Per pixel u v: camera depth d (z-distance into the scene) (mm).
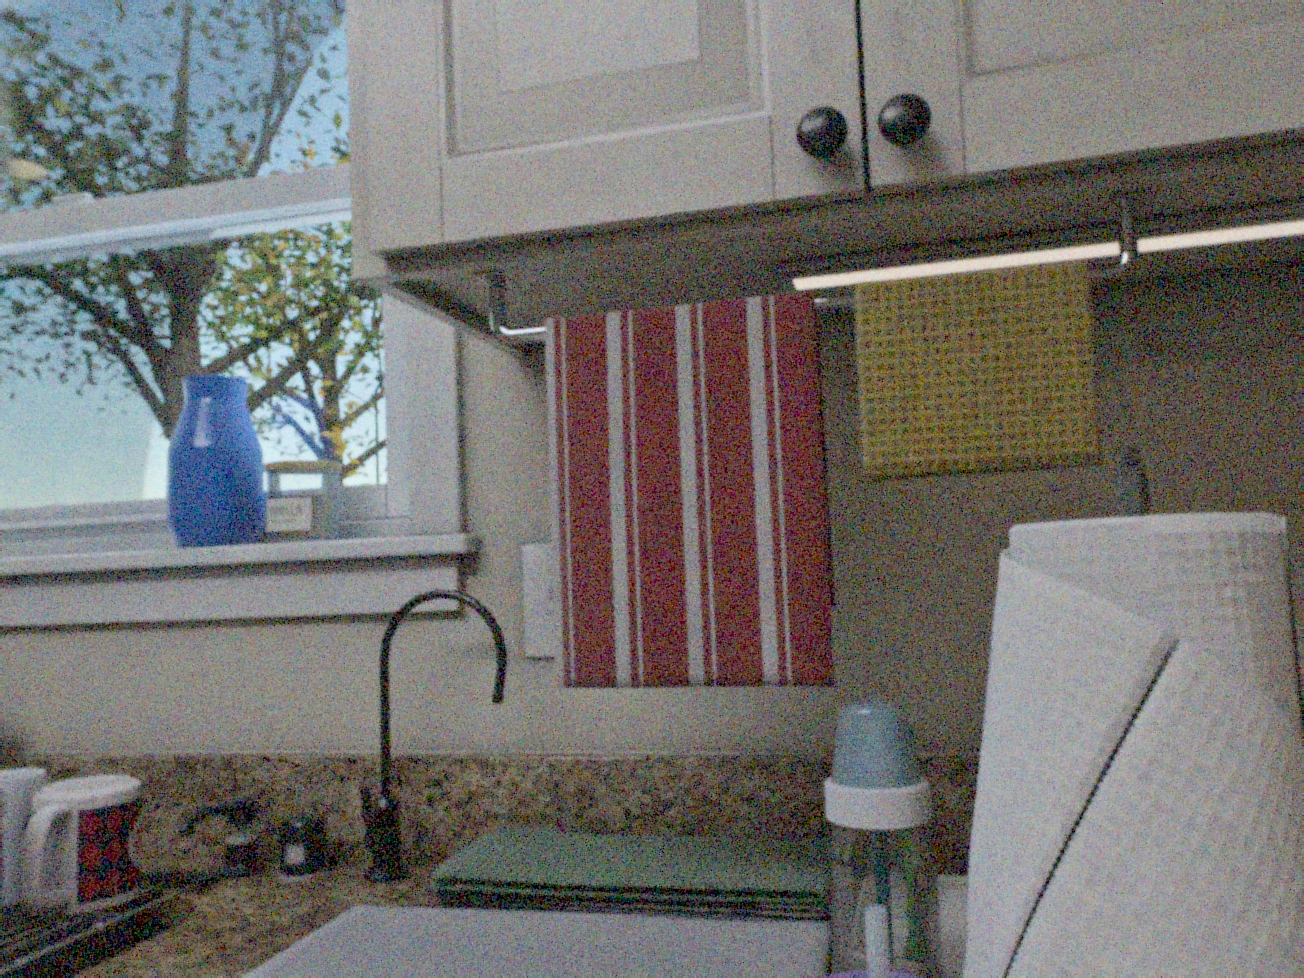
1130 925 384
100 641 1175
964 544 945
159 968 780
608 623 730
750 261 810
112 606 1158
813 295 712
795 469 706
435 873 870
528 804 1013
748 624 709
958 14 653
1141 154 626
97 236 1328
